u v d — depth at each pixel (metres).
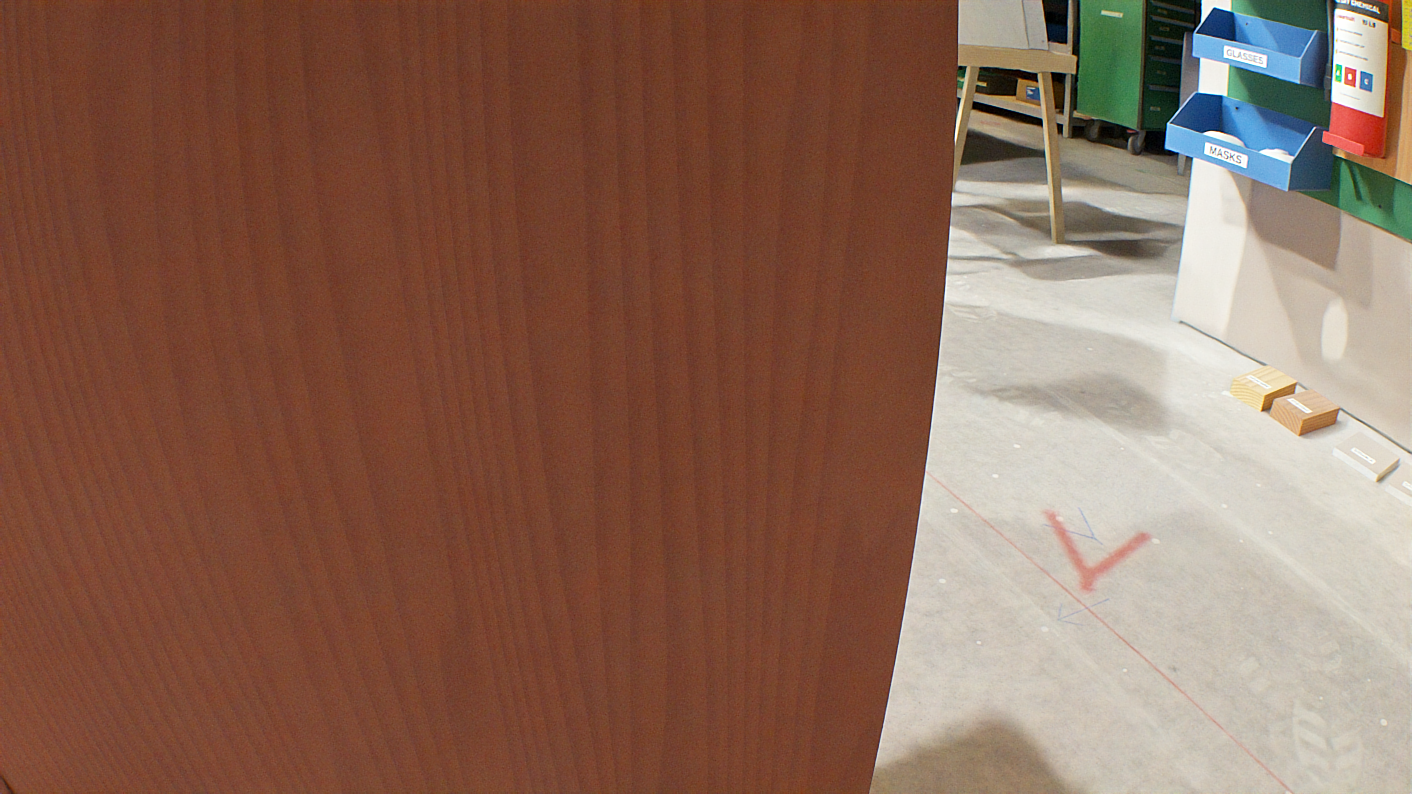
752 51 0.283
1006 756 0.807
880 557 0.416
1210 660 0.888
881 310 0.352
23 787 0.279
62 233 0.214
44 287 0.218
